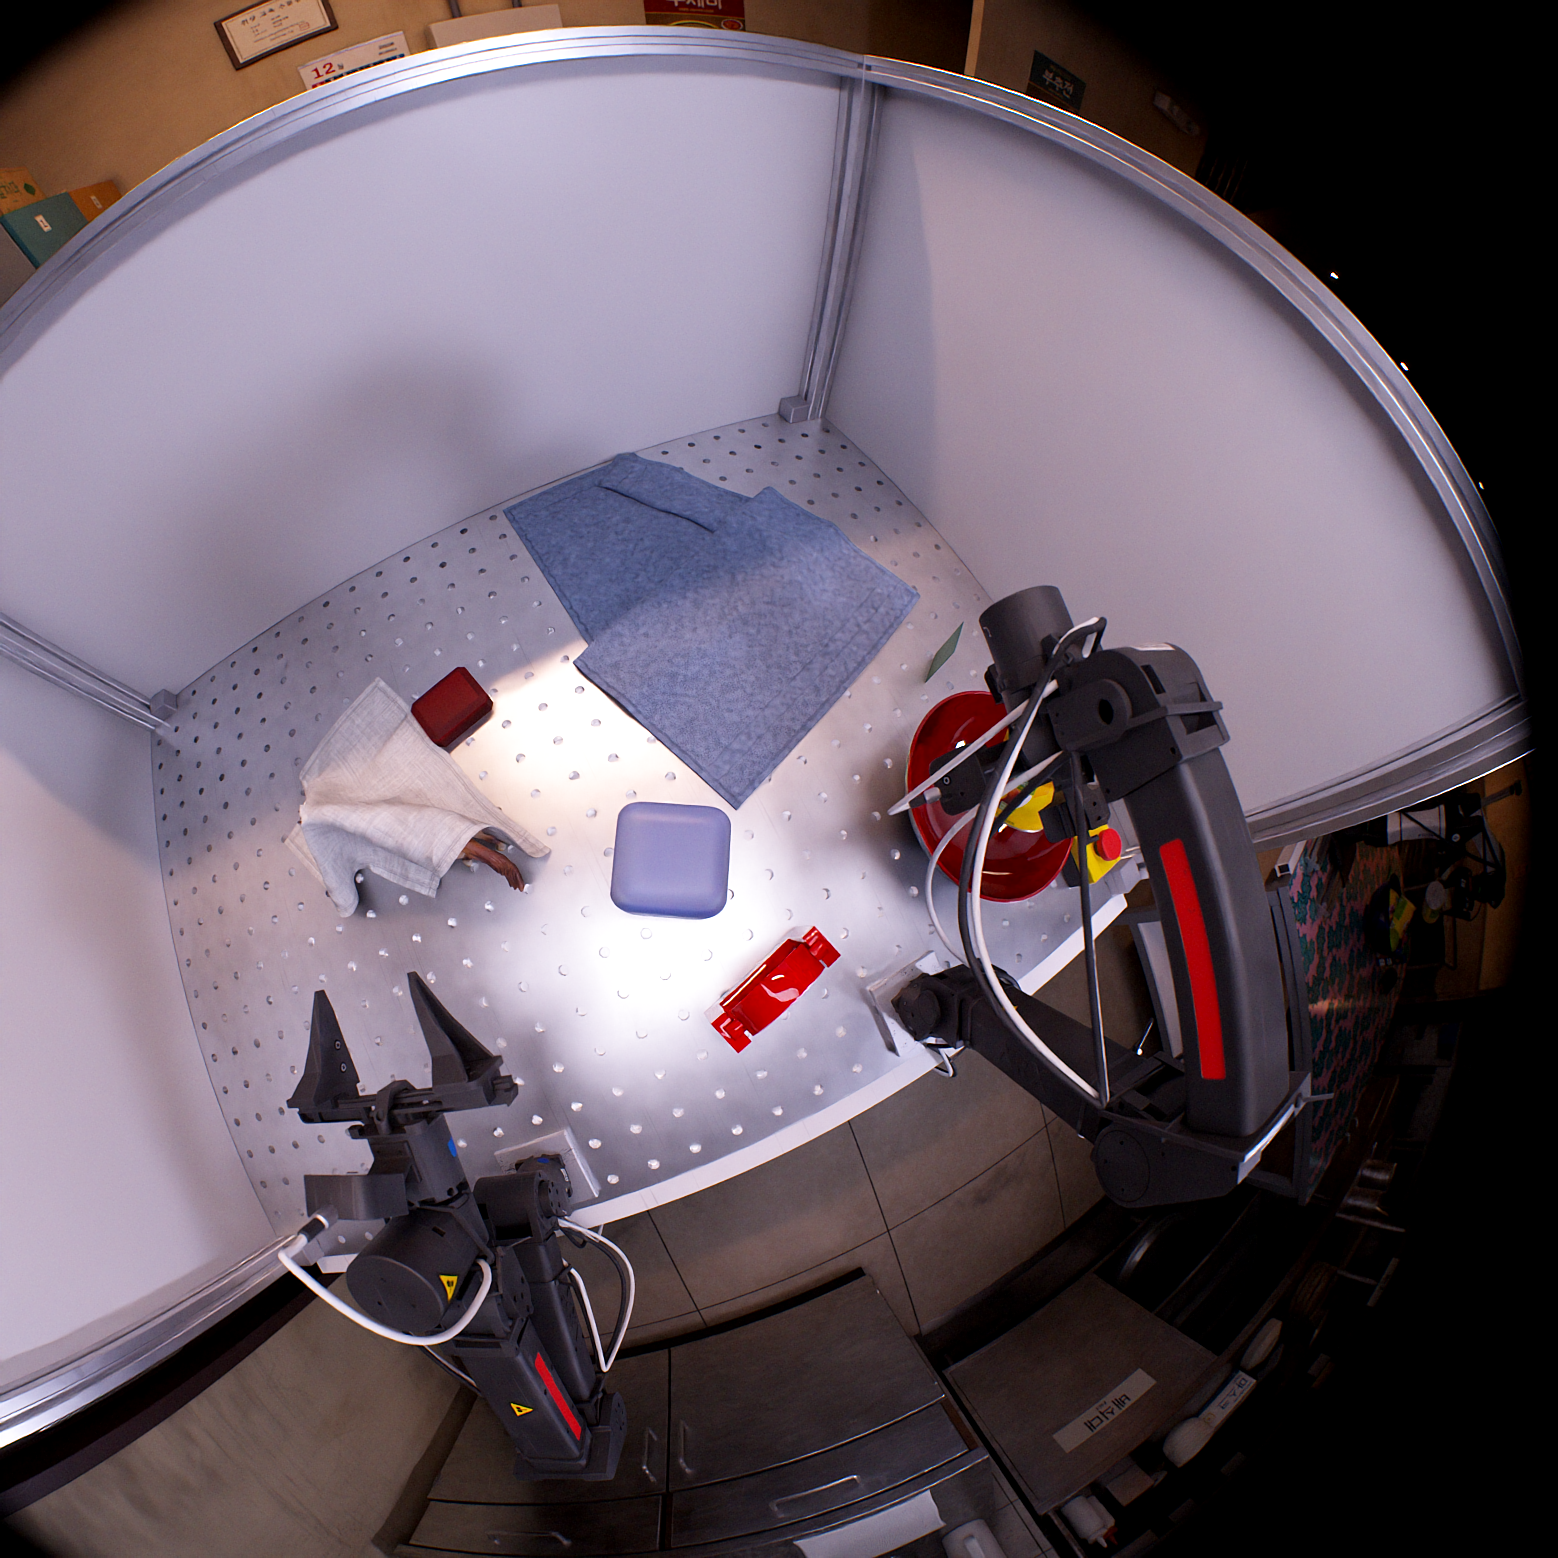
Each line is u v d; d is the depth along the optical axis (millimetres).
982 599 621
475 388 545
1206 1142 92
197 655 711
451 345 472
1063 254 188
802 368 663
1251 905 109
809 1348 748
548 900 591
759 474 716
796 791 588
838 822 573
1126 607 390
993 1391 545
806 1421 515
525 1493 453
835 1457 385
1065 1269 840
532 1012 561
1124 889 465
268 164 173
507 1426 213
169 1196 391
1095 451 325
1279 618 188
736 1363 790
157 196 132
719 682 628
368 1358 751
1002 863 502
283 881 637
